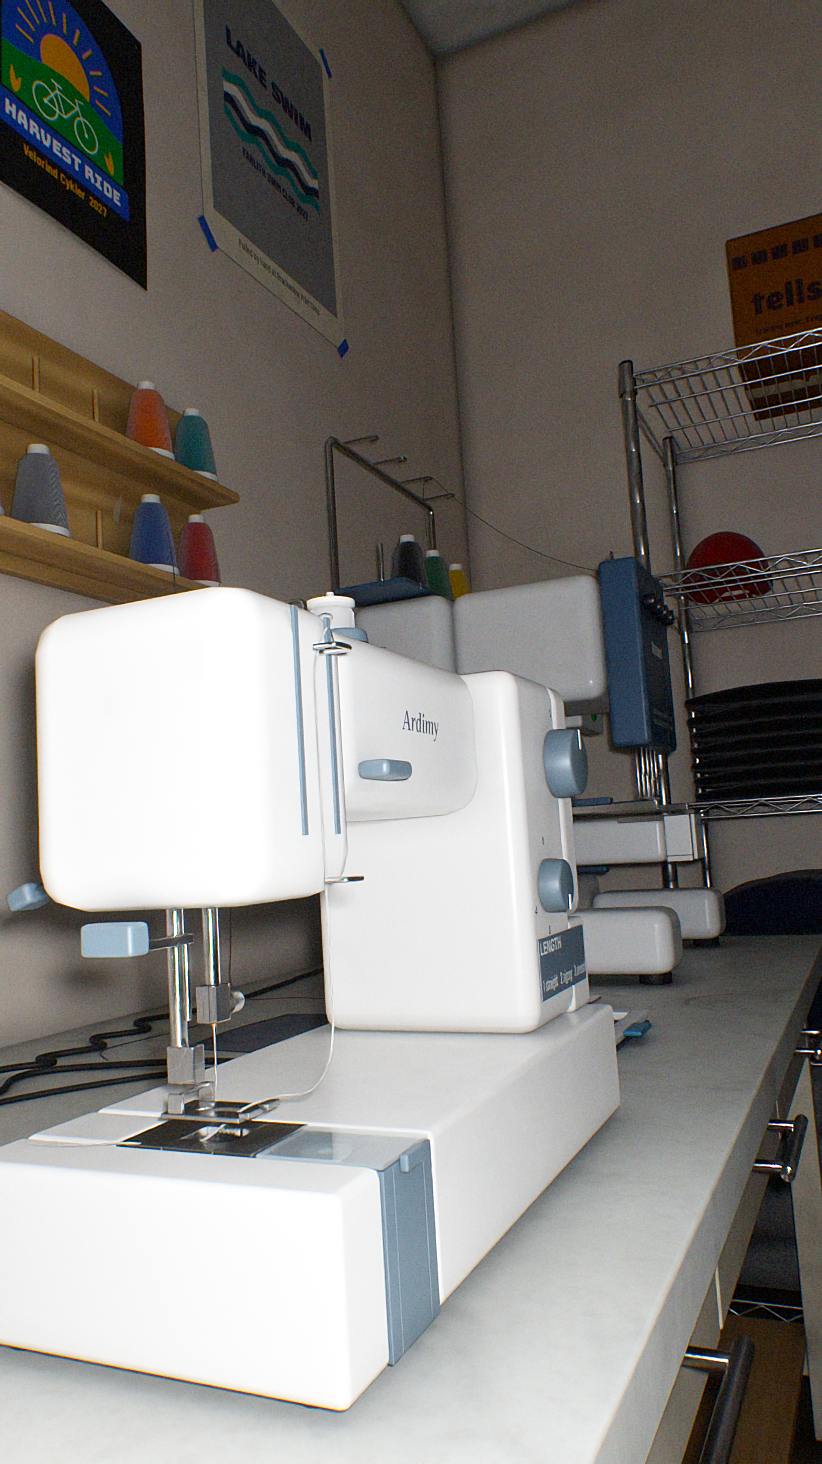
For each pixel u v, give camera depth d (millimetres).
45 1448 324
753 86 2313
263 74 1794
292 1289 333
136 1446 322
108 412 1295
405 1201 373
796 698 1821
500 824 589
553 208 2496
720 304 2309
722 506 2274
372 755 463
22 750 1131
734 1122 635
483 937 588
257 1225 340
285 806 381
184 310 1503
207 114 1612
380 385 2129
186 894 372
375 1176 355
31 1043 1076
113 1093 819
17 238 1204
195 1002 1308
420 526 2251
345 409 1965
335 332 1954
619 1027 901
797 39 2280
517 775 592
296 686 396
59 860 392
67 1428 335
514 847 586
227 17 1699
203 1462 311
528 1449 308
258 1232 340
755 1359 1502
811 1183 1569
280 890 383
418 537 2235
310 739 403
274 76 1831
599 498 2394
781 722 1785
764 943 1577
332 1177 350
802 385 2013
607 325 2417
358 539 1960
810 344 1781
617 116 2444
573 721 1666
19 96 1224
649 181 2399
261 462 1660
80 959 1180
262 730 374
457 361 2575
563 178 2491
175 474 1316
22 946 1104
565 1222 487
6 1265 384
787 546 2210
